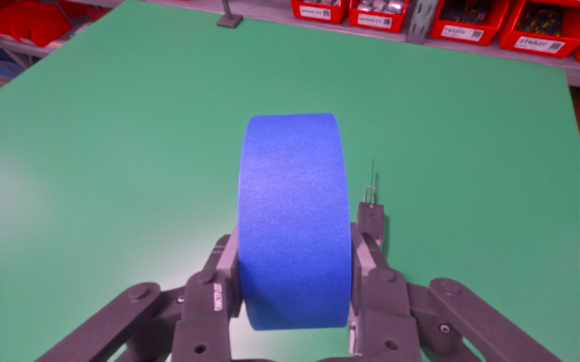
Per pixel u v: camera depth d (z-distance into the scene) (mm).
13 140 584
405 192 470
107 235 452
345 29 803
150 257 428
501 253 406
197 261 421
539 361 61
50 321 384
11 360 360
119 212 475
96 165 535
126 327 71
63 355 63
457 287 83
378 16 747
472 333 70
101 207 482
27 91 675
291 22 840
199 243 437
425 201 459
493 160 497
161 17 849
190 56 725
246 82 654
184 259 423
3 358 361
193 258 424
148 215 469
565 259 397
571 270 388
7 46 1595
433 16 820
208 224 454
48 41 1540
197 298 80
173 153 543
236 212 464
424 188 472
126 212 474
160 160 534
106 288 405
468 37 715
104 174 522
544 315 359
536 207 443
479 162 497
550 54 680
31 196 502
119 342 69
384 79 636
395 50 697
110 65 719
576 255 399
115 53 750
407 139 534
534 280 383
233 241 112
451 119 557
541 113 555
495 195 459
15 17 1491
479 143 520
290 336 360
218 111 603
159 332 81
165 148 551
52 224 468
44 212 482
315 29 769
